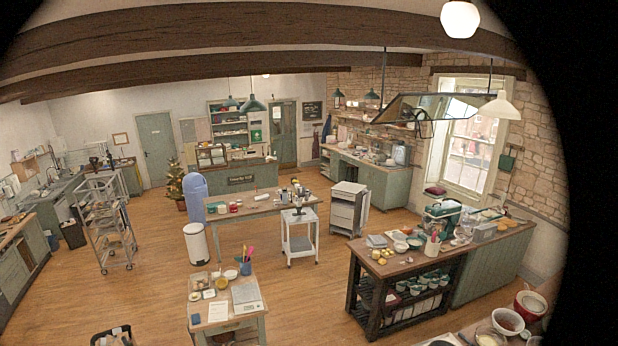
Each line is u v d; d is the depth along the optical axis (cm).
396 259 238.3
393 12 166.6
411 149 505.4
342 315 302.6
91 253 456.7
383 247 256.0
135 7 130.4
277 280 365.7
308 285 352.7
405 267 226.9
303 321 299.1
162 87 660.2
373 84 573.6
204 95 695.7
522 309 151.8
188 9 138.1
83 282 382.4
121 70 328.3
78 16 124.1
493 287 295.2
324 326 290.5
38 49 123.9
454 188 457.8
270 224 514.6
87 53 133.8
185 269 401.3
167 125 701.9
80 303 340.9
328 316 303.0
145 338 287.6
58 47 127.4
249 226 512.6
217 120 704.6
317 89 768.0
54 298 350.1
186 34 143.5
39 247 413.8
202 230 394.0
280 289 349.2
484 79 358.0
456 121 436.9
